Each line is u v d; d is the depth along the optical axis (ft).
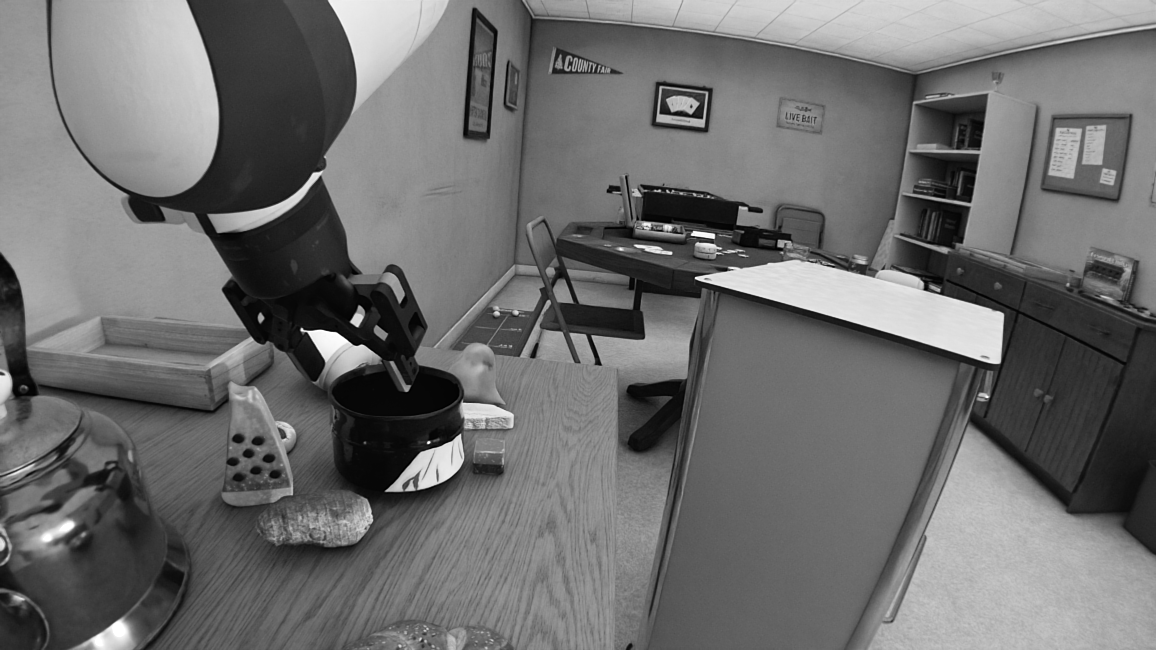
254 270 0.903
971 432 7.878
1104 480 5.409
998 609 4.120
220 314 3.418
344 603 1.061
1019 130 8.353
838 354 2.237
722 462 2.747
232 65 0.354
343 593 1.088
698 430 2.812
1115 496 5.483
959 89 10.849
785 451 2.494
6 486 0.643
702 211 10.789
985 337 2.151
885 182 13.983
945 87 11.455
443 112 7.648
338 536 1.169
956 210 11.081
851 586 2.359
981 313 2.684
